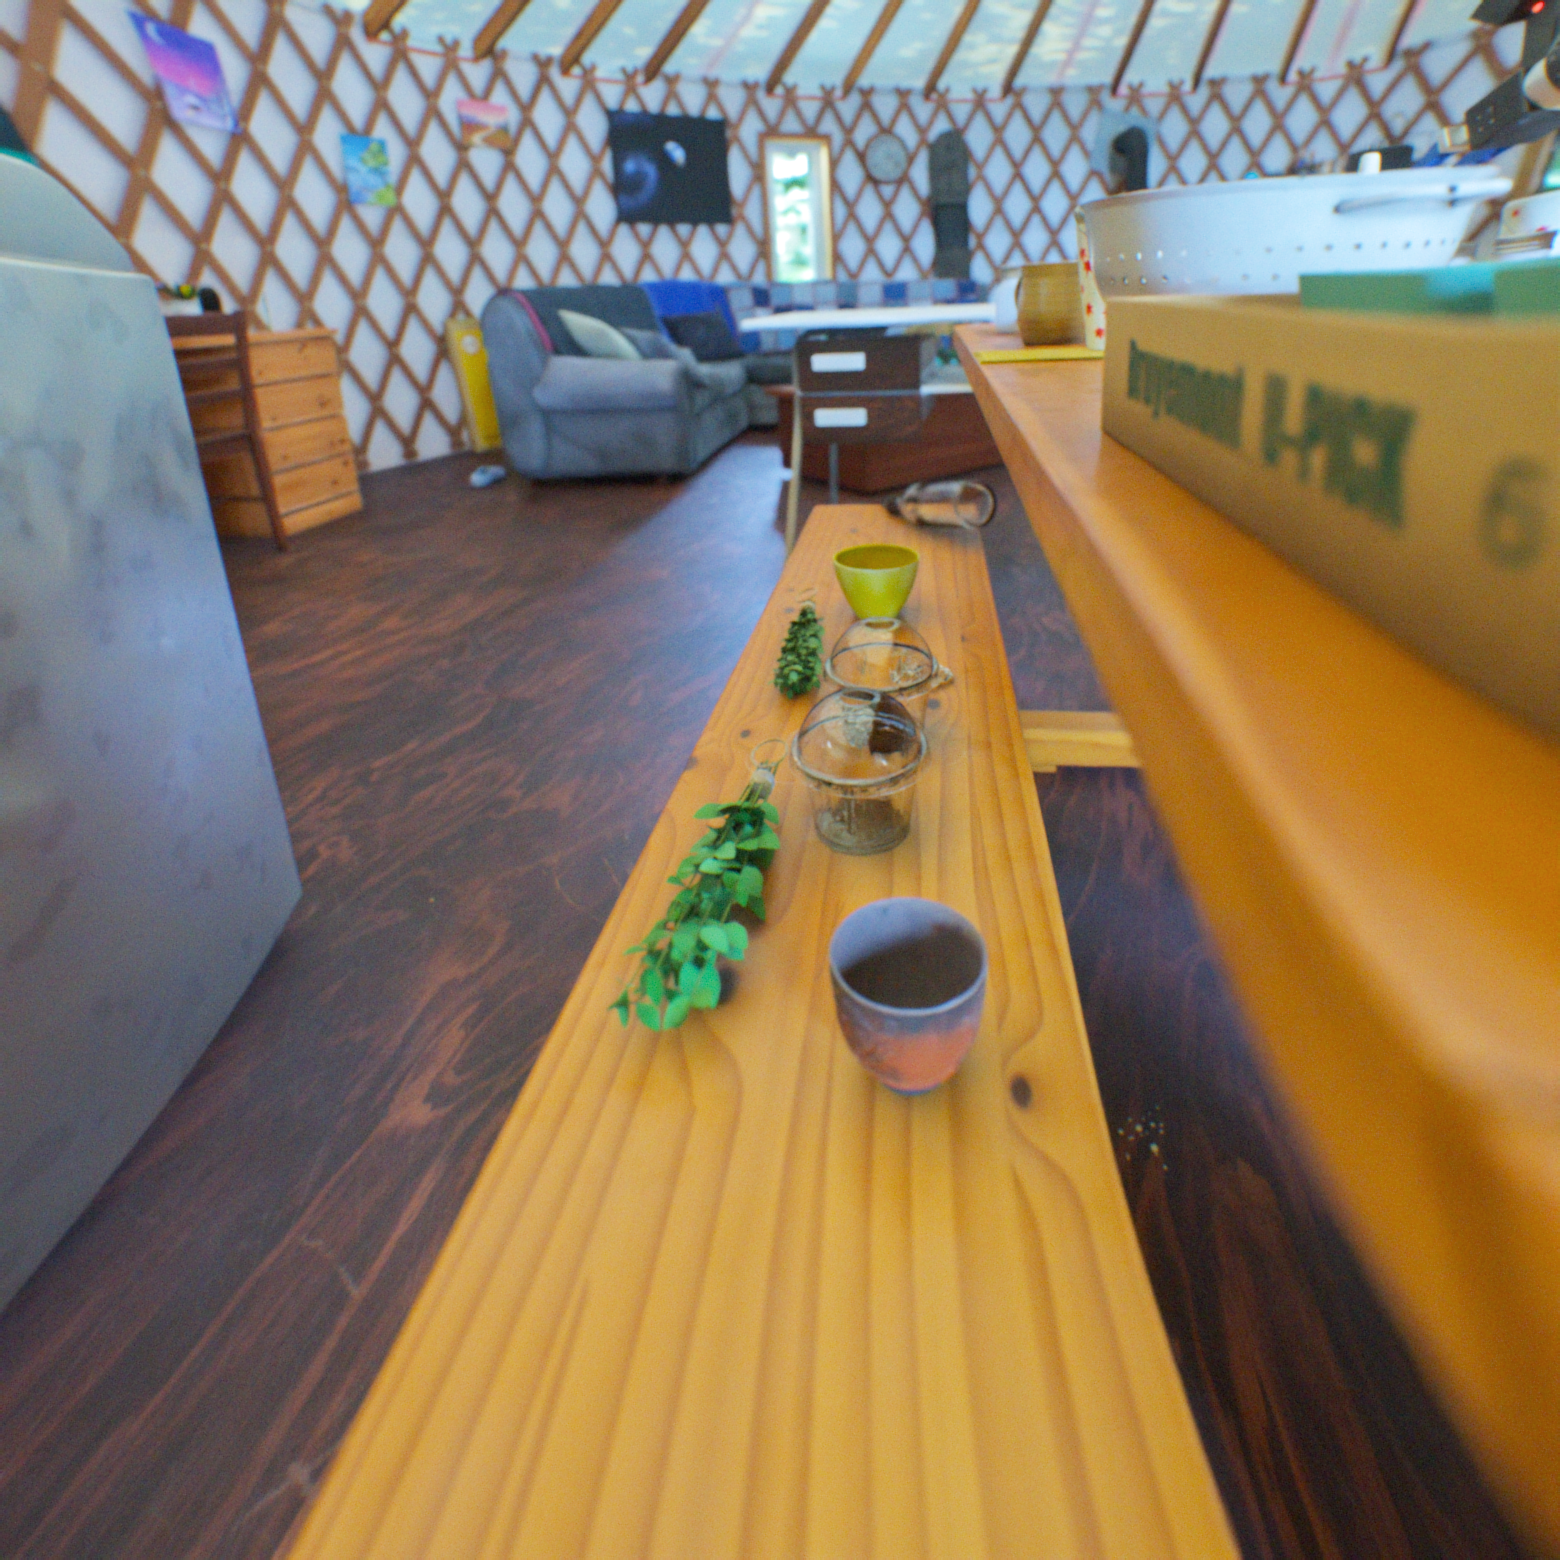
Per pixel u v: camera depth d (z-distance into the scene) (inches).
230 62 146.15
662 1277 13.30
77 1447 30.41
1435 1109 3.45
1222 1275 29.34
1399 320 6.66
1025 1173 14.29
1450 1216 3.56
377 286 174.01
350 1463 12.75
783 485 145.59
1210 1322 28.50
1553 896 4.14
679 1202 14.12
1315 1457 27.22
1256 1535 26.21
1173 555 9.18
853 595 37.69
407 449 181.87
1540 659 5.30
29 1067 30.28
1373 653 6.61
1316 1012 4.19
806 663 31.60
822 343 81.28
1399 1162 3.75
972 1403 12.21
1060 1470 11.94
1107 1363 12.55
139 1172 35.68
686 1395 12.38
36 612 29.37
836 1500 11.76
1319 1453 27.28
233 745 40.38
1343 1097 4.05
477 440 188.84
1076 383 24.36
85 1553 28.91
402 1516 12.34
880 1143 14.85
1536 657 5.32
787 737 28.79
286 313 156.87
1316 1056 4.24
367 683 75.91
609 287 185.07
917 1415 12.13
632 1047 17.04
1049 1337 12.66
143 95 133.96
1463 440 5.88
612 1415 12.38
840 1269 13.20
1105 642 9.26
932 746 27.80
